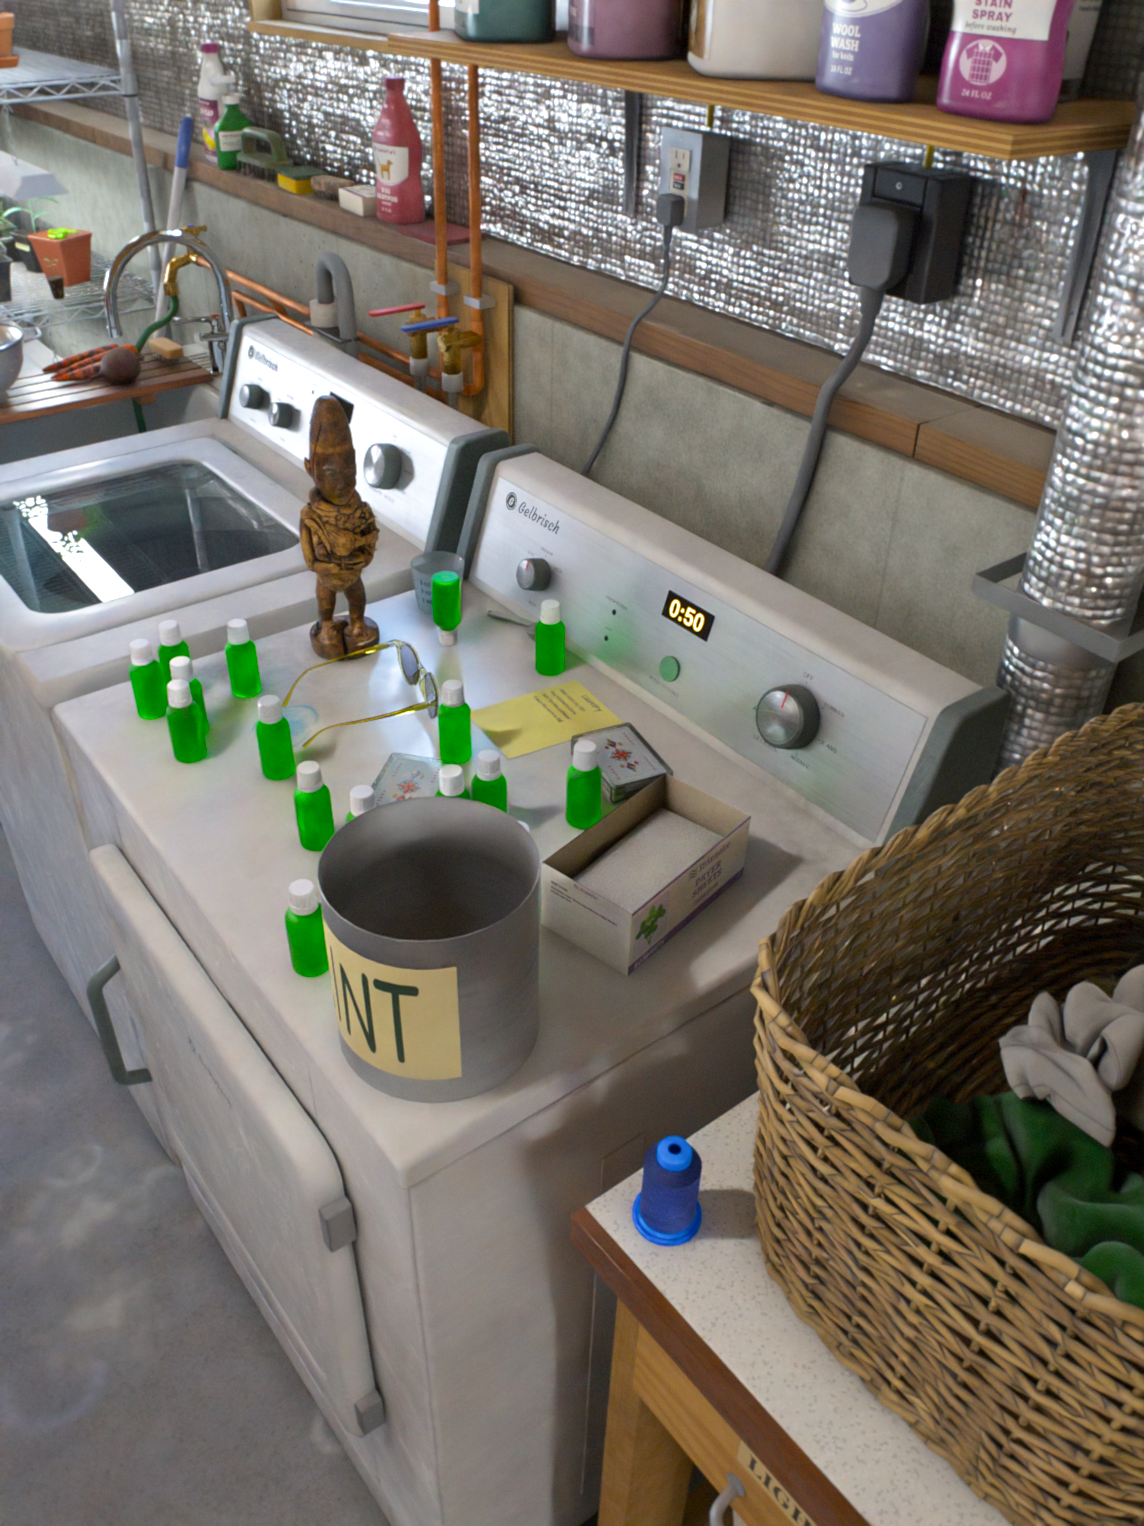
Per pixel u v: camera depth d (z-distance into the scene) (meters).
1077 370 0.957
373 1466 1.396
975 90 0.884
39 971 2.233
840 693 1.143
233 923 1.040
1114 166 1.080
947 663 1.300
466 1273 0.973
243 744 1.257
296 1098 1.036
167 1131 1.527
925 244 1.209
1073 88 1.011
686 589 1.280
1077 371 0.957
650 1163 0.816
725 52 1.042
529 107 1.693
